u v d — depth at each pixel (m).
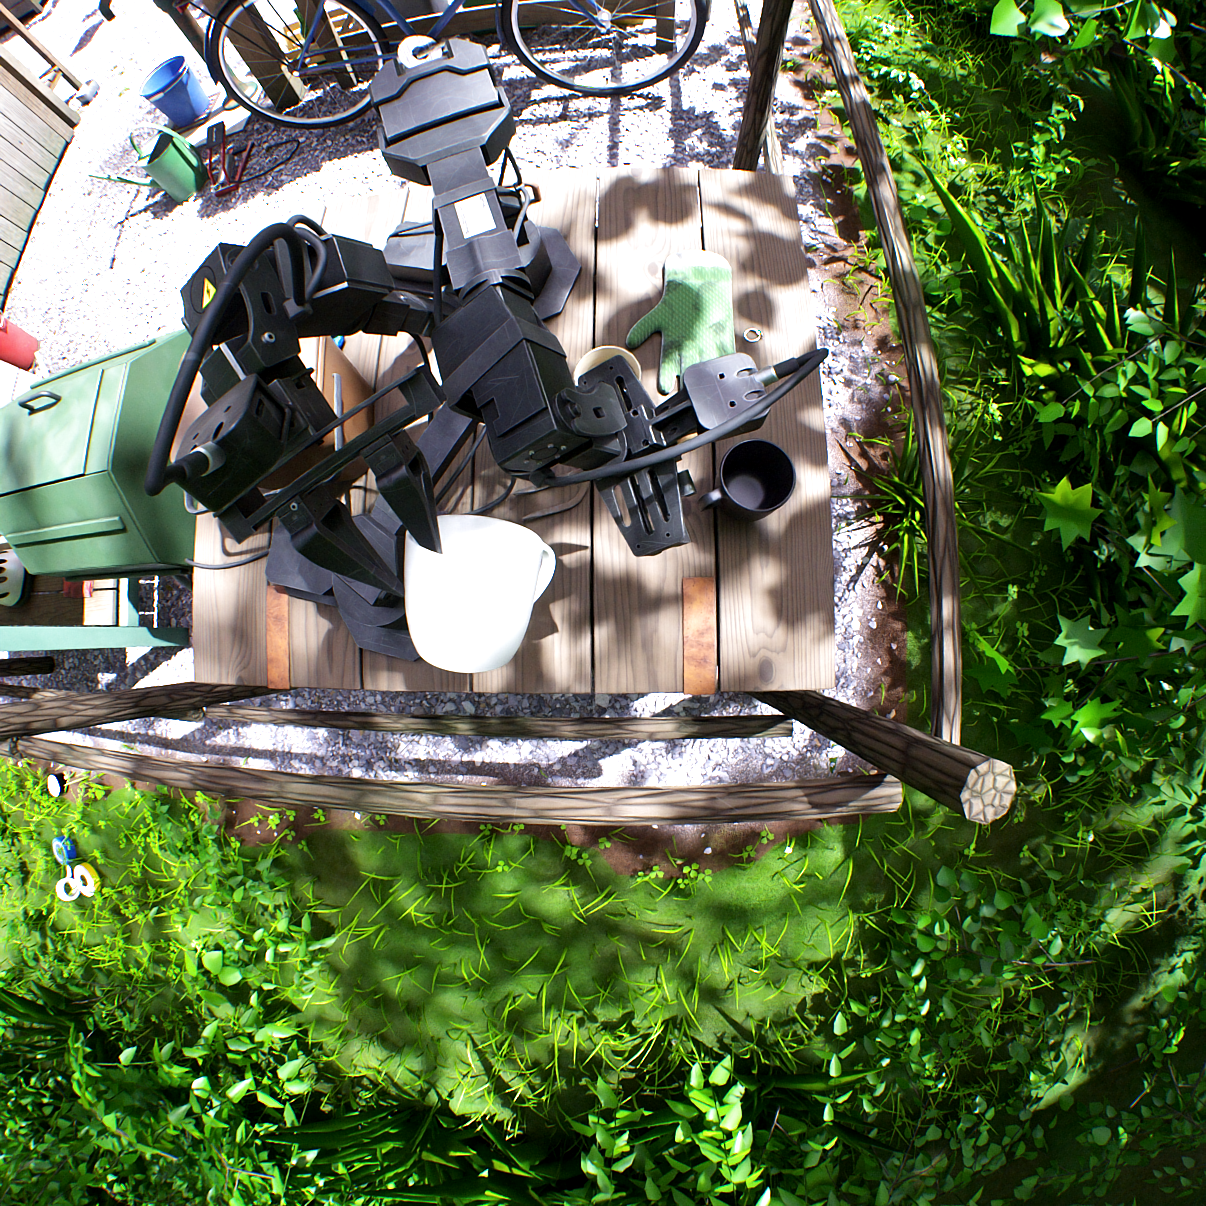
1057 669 1.417
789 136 1.534
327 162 1.521
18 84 1.112
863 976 1.423
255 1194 1.013
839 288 1.512
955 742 0.554
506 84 1.528
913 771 0.482
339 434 0.550
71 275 1.509
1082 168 1.173
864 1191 1.089
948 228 1.388
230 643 0.702
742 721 1.046
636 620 0.704
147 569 0.761
